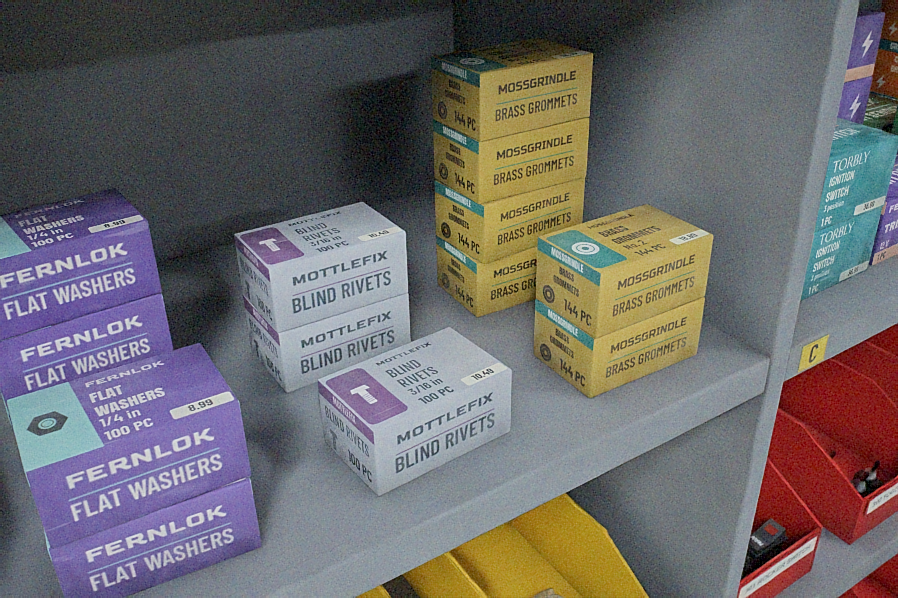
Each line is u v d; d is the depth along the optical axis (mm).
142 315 496
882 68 932
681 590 754
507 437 523
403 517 465
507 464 501
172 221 731
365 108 791
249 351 612
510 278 647
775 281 572
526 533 901
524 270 651
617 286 523
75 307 472
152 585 423
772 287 575
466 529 482
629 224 569
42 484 369
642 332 555
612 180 680
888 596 1247
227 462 415
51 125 646
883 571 1259
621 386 567
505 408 515
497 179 601
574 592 841
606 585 794
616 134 661
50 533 381
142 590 422
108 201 501
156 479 398
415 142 836
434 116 621
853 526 880
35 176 655
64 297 466
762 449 638
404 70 797
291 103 748
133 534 405
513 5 722
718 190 591
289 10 713
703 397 564
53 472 369
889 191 698
